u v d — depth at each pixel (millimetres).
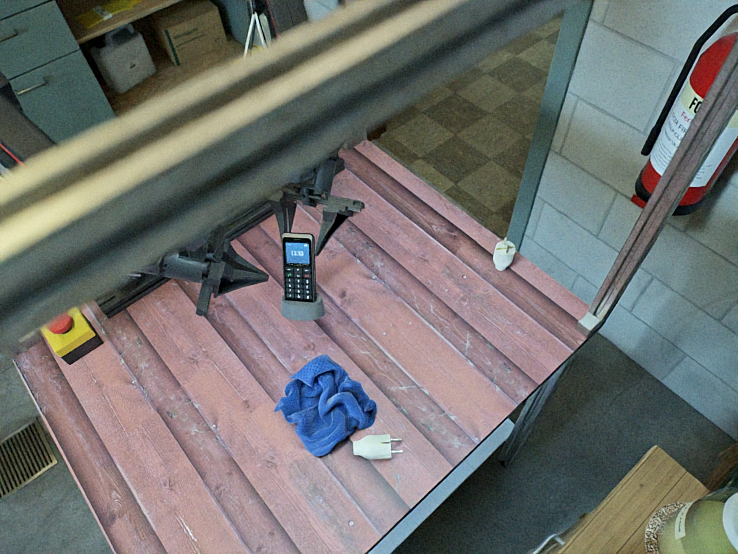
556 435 1756
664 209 720
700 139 635
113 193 143
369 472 851
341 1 1015
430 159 2507
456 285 1043
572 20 1324
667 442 1726
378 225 1138
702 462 1686
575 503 1636
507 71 2855
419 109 2713
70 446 898
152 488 853
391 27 180
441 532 1608
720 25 996
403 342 978
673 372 1767
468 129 2612
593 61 1360
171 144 152
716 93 585
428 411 903
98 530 1657
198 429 904
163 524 822
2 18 2034
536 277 1045
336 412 883
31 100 2263
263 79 174
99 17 2346
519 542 1583
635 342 1831
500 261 1024
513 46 2979
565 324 984
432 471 847
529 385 921
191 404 930
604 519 804
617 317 1832
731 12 969
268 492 841
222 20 2942
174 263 788
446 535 1603
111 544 809
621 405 1802
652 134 1213
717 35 1105
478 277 1051
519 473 1694
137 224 161
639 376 1857
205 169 156
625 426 1762
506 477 1689
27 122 768
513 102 2710
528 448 1736
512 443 1563
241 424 905
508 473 1695
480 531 1605
